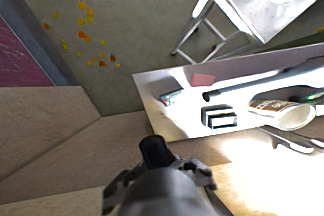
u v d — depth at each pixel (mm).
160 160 173
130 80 1202
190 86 420
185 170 152
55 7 867
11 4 835
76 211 294
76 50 1019
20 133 584
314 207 225
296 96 461
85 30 955
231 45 1134
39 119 692
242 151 410
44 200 343
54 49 998
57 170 478
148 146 178
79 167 474
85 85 1180
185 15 975
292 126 374
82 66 1088
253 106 445
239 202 254
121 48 1048
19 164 547
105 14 917
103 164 467
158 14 953
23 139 589
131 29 984
